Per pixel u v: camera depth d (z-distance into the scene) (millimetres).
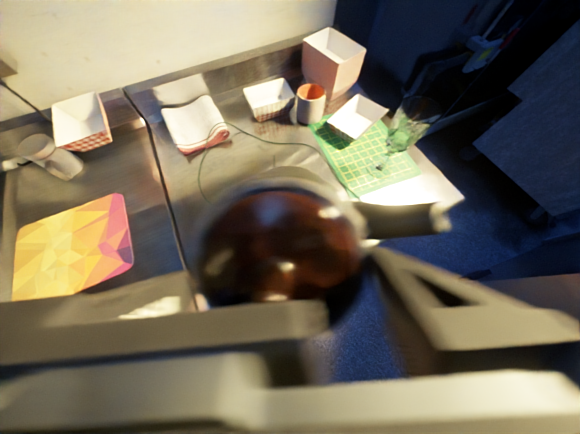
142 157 570
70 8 411
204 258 89
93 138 444
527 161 1272
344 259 84
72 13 417
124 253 457
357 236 85
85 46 464
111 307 55
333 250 83
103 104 539
